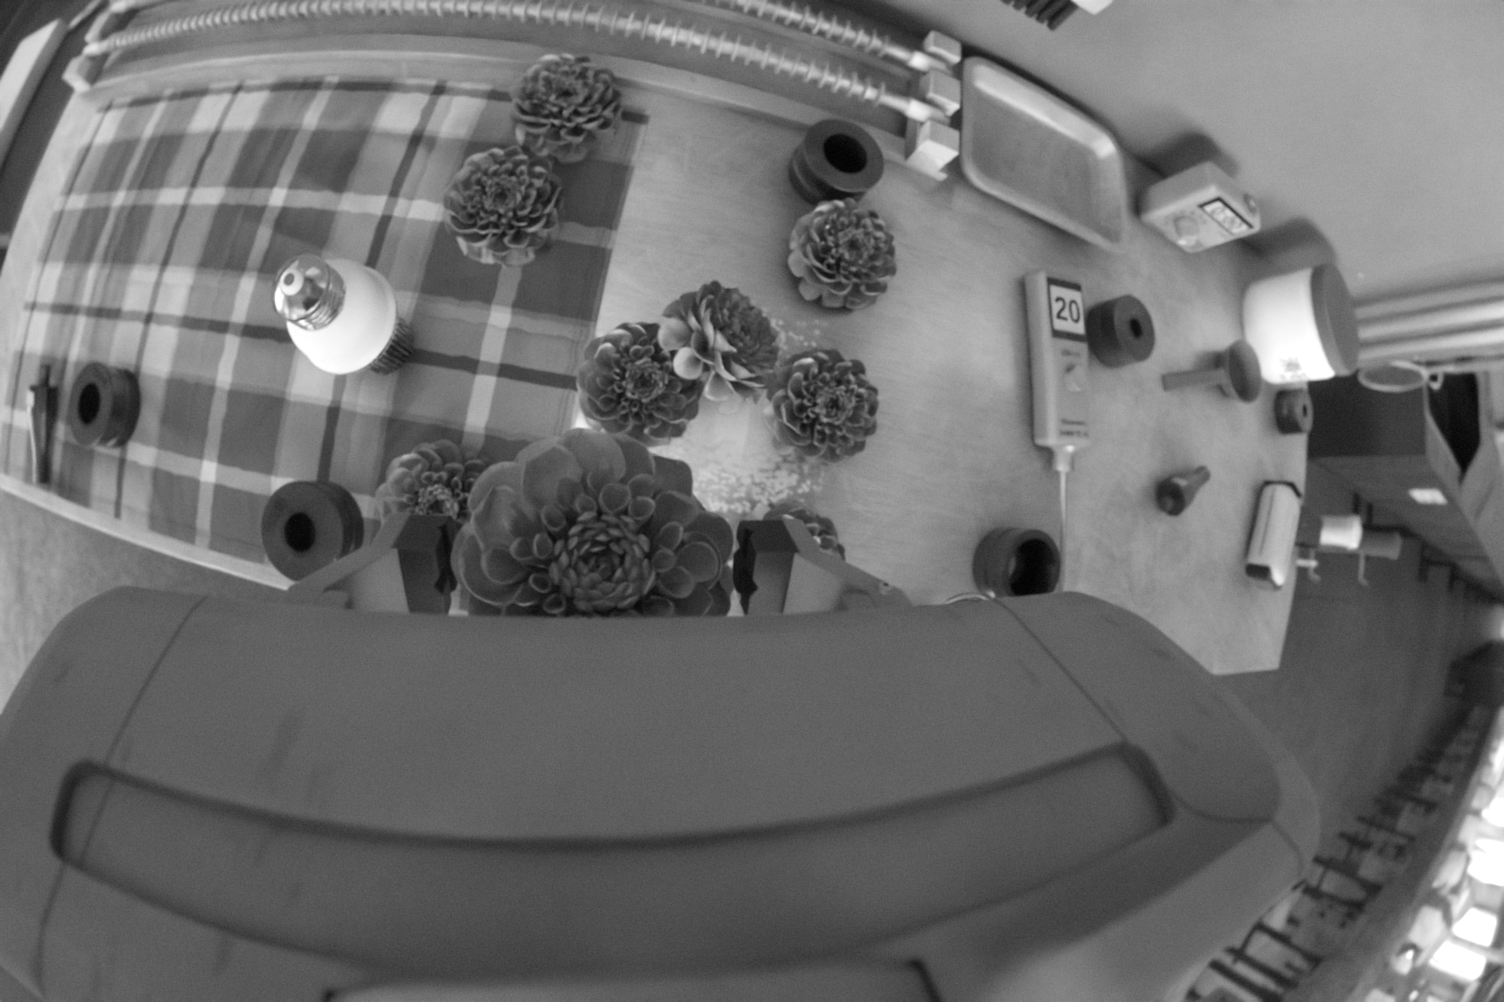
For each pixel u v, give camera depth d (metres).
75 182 0.189
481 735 0.059
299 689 0.057
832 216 0.302
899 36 0.346
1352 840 2.109
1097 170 0.384
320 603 0.082
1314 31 0.178
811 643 0.083
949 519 0.351
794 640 0.084
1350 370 0.357
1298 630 1.825
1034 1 0.257
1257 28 0.208
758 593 0.127
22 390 0.185
